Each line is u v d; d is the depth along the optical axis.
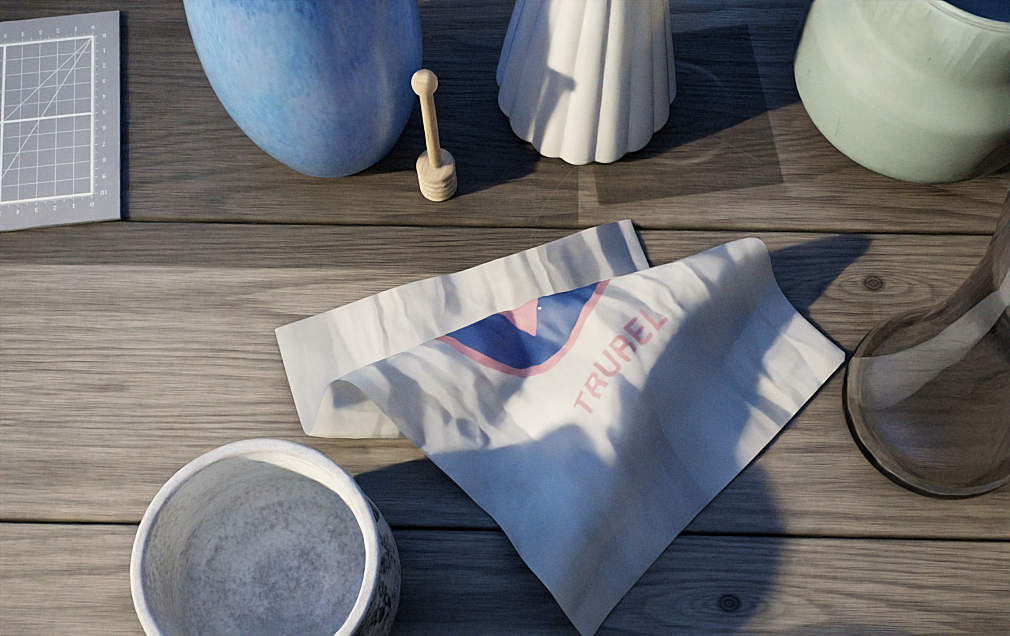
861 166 0.654
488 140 0.660
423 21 0.687
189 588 0.548
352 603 0.554
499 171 0.654
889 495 0.593
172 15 0.689
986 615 0.573
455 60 0.678
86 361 0.619
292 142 0.579
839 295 0.629
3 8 0.691
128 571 0.582
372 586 0.479
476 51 0.680
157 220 0.648
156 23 0.687
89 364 0.618
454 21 0.686
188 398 0.612
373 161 0.635
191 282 0.633
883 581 0.578
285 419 0.608
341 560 0.563
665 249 0.638
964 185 0.650
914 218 0.643
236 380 0.615
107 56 0.676
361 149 0.600
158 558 0.497
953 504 0.591
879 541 0.585
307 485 0.562
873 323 0.623
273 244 0.640
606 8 0.545
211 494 0.524
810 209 0.645
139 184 0.652
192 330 0.624
